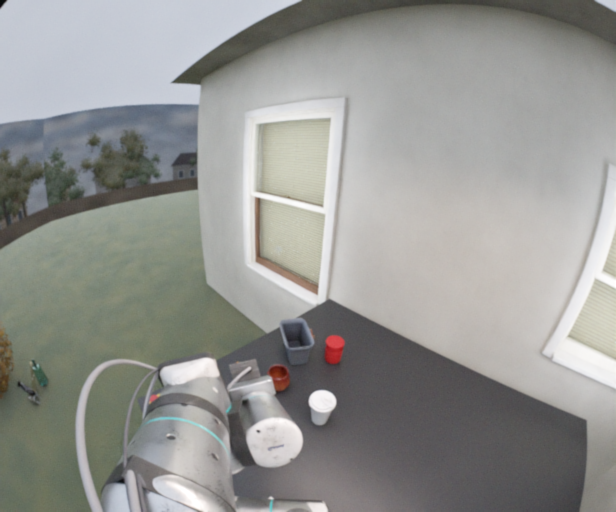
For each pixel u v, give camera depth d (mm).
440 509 475
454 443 721
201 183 2718
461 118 891
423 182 1124
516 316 950
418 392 984
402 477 620
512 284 940
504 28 539
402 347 1268
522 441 640
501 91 712
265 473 629
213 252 2936
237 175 2158
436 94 922
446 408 888
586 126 483
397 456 702
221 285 3034
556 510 249
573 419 625
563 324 753
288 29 1228
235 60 1758
